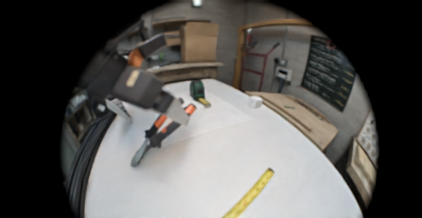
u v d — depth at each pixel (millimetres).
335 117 546
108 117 294
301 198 167
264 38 790
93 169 167
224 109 391
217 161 224
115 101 156
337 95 444
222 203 165
